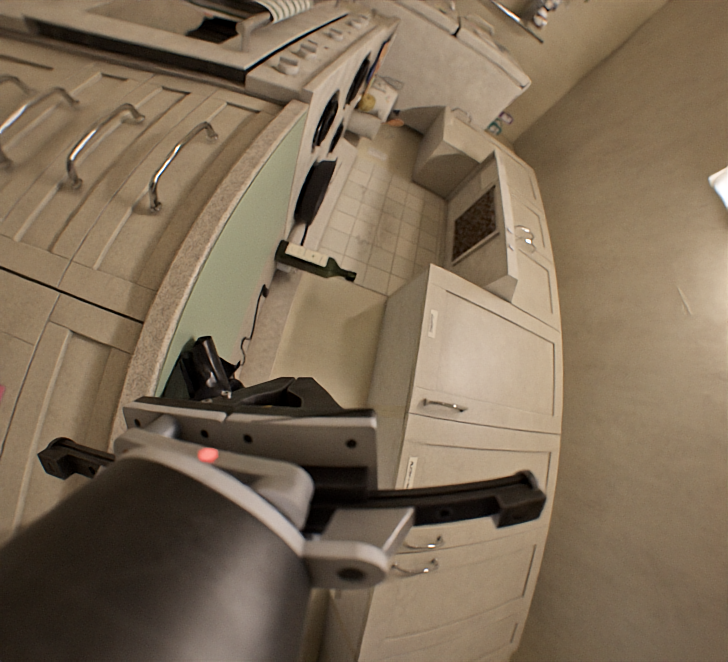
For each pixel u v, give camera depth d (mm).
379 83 1010
